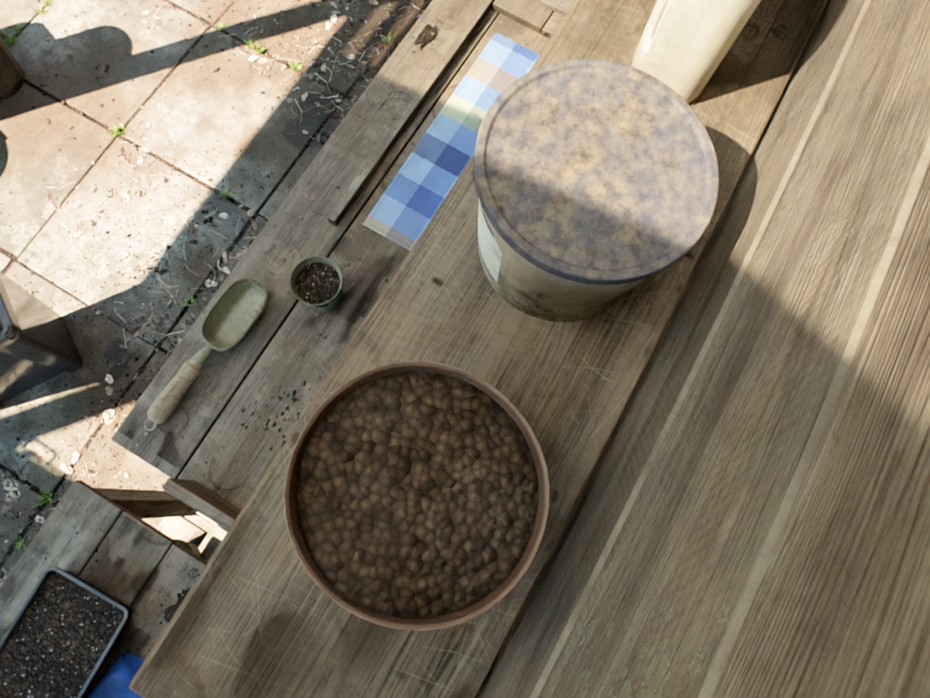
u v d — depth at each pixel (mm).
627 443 398
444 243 464
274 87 2281
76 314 2027
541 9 1322
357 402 323
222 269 2095
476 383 325
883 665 115
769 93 515
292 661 388
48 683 1020
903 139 241
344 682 386
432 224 467
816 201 303
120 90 2242
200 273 2088
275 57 2318
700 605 197
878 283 203
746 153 499
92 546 1116
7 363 1730
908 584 120
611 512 347
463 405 325
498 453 321
